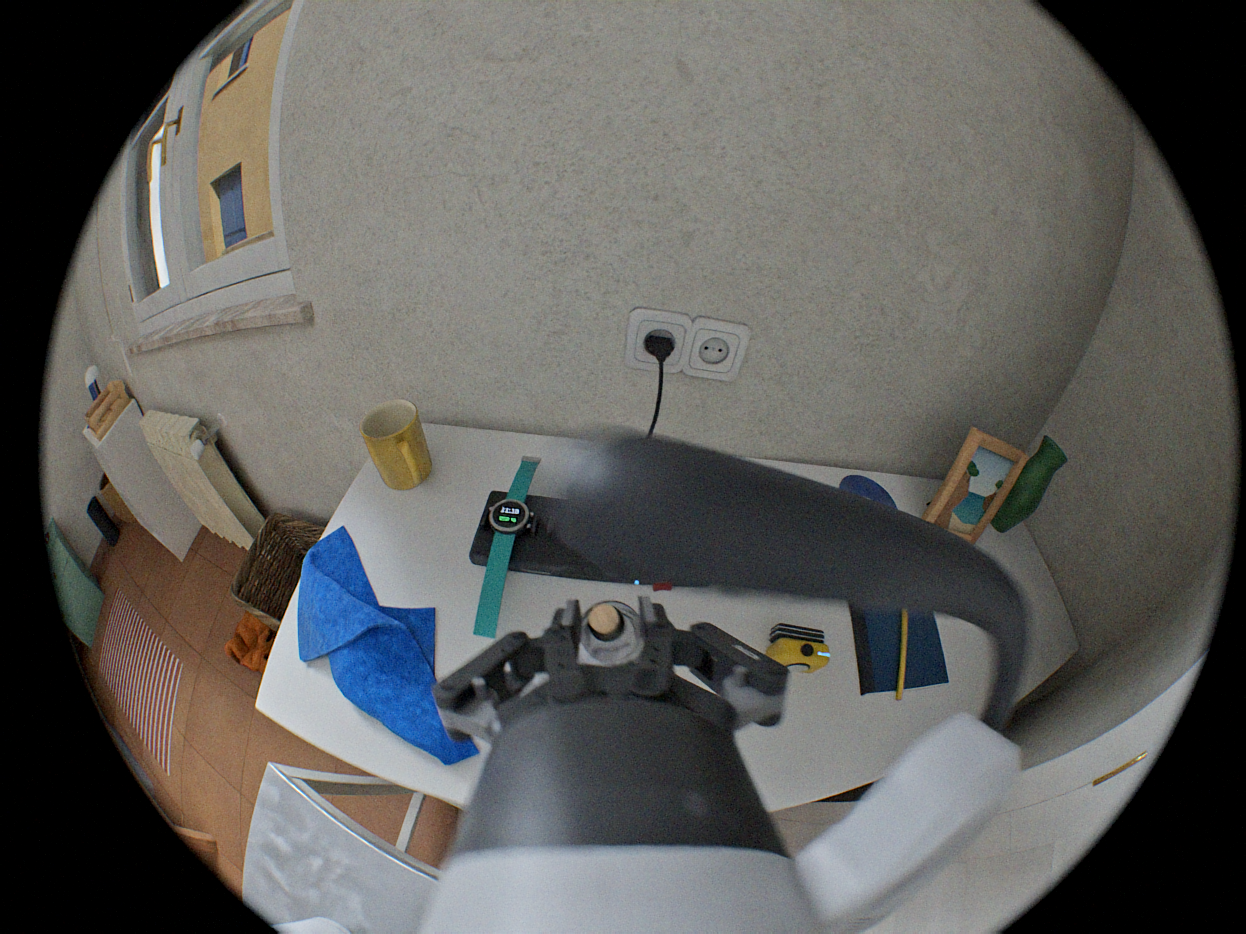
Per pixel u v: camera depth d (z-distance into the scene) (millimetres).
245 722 445
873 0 111
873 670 313
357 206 303
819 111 247
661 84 245
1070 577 379
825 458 595
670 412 535
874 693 292
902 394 497
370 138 245
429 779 196
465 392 509
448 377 490
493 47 198
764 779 237
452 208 330
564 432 562
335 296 383
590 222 355
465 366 479
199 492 545
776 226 350
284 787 144
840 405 518
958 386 477
